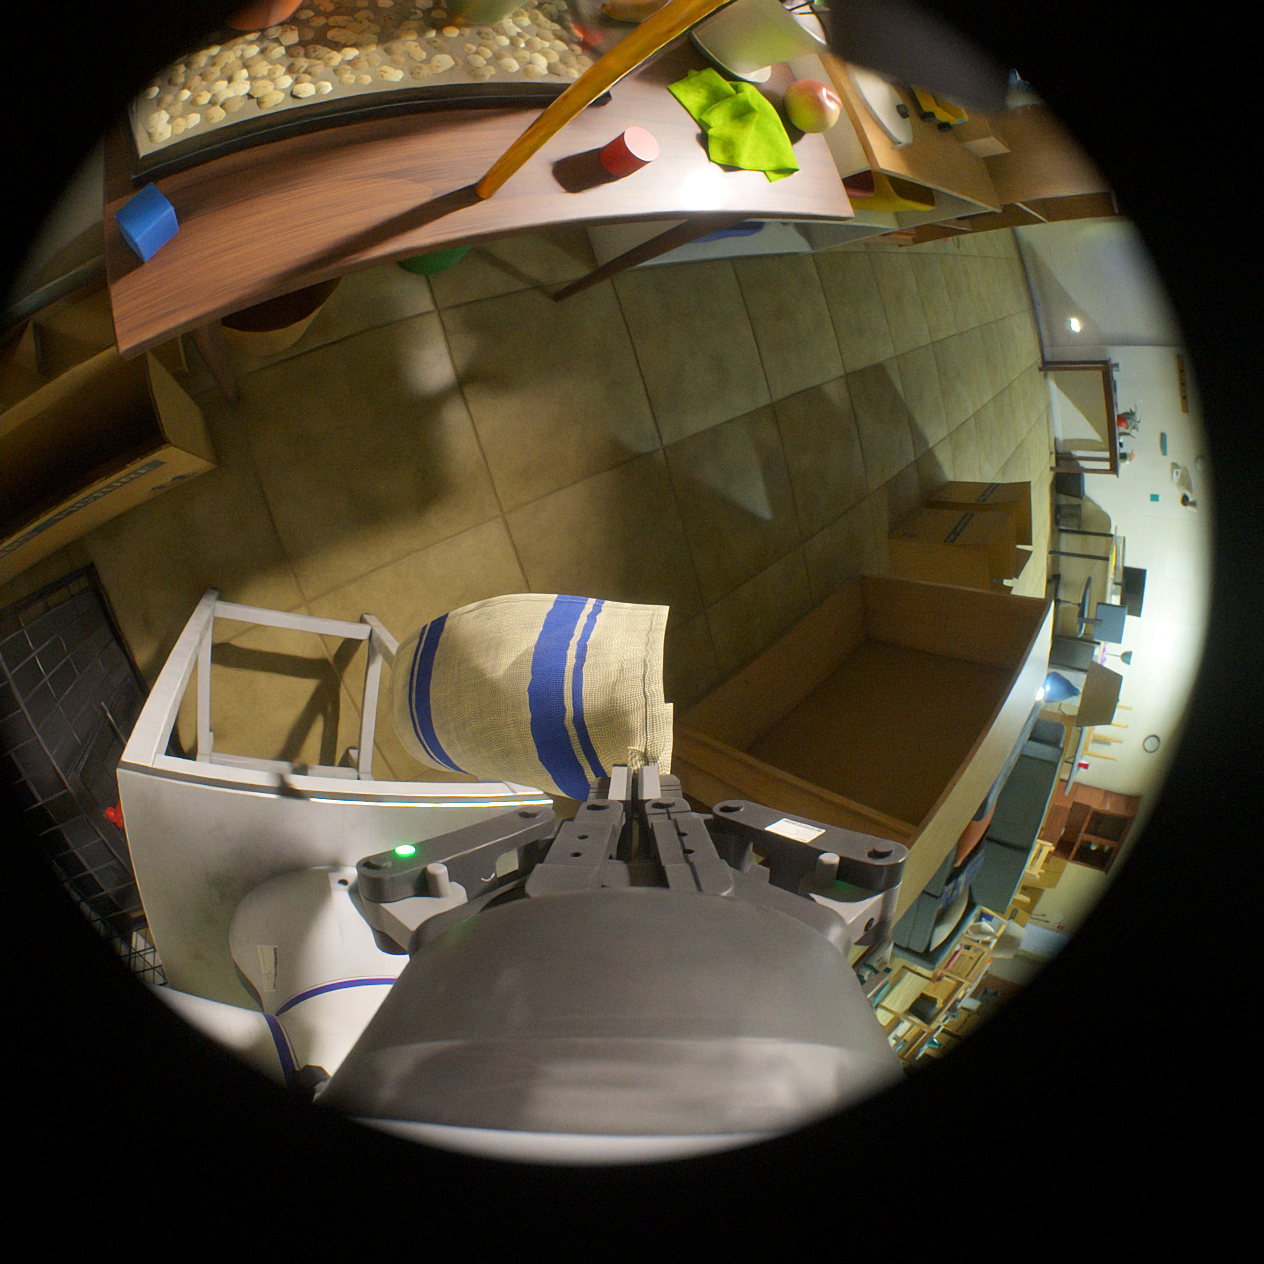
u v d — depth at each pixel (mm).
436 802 383
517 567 1243
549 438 1258
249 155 283
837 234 1513
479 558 1195
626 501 1377
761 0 369
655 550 1434
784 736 1660
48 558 697
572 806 1368
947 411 2353
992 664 1515
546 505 1268
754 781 1190
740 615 1618
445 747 271
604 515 1348
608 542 1360
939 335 2304
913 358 2134
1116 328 2991
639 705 206
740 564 1600
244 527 934
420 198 360
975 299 2652
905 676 1688
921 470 2198
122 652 789
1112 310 2954
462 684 273
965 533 1825
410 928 92
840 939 73
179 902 266
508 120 386
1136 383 2981
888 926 91
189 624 633
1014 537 1873
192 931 269
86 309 687
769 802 1108
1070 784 4142
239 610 826
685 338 1438
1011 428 3034
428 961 54
